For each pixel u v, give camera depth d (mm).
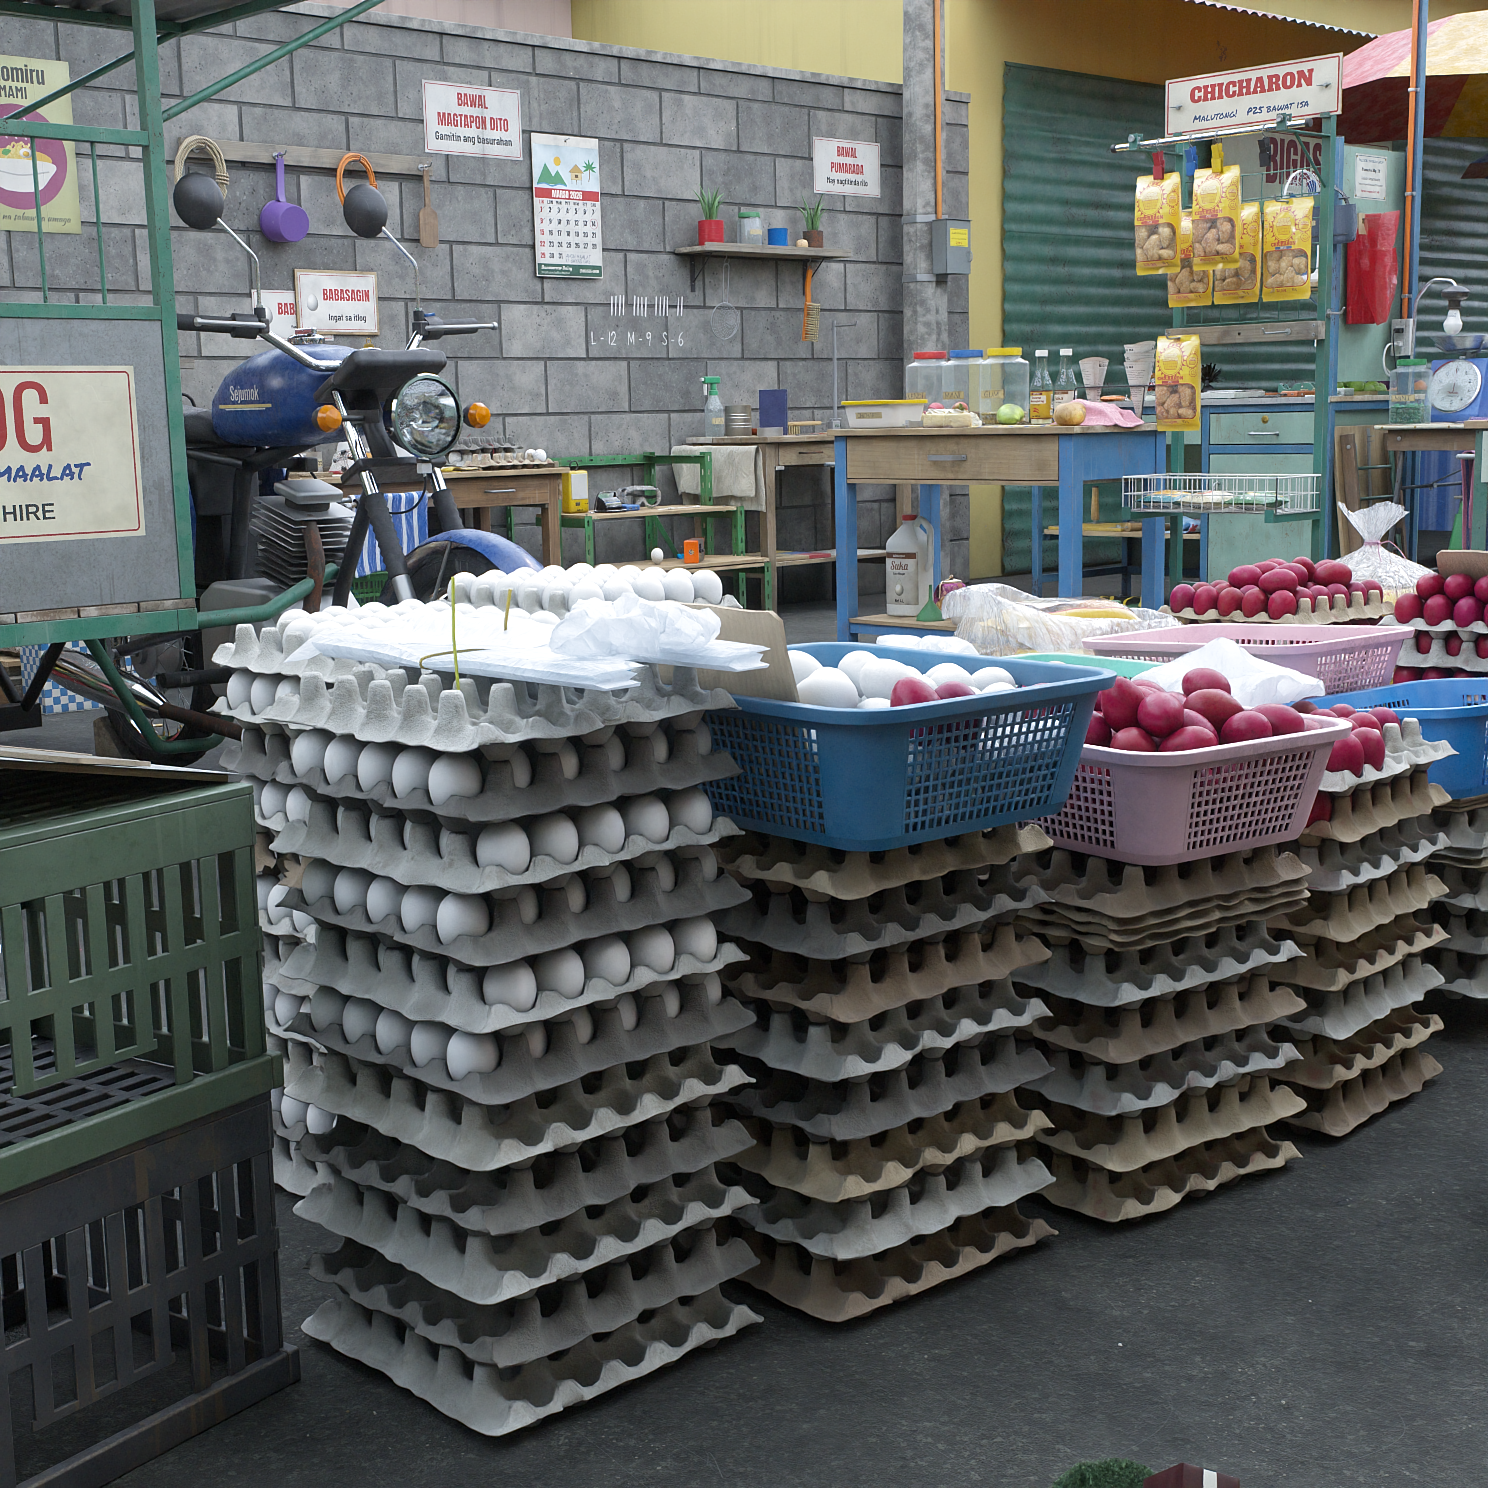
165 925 1591
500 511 7462
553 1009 1588
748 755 1771
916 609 5912
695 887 1701
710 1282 1741
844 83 8424
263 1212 1691
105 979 1543
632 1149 1730
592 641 1566
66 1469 1538
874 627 5856
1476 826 2549
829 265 8489
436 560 3852
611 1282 1687
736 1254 1779
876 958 1897
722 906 1703
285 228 6626
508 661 1608
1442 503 9423
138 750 4812
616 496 7369
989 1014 1895
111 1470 1572
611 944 1639
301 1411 1677
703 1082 1757
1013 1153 1930
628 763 1653
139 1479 1577
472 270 7270
